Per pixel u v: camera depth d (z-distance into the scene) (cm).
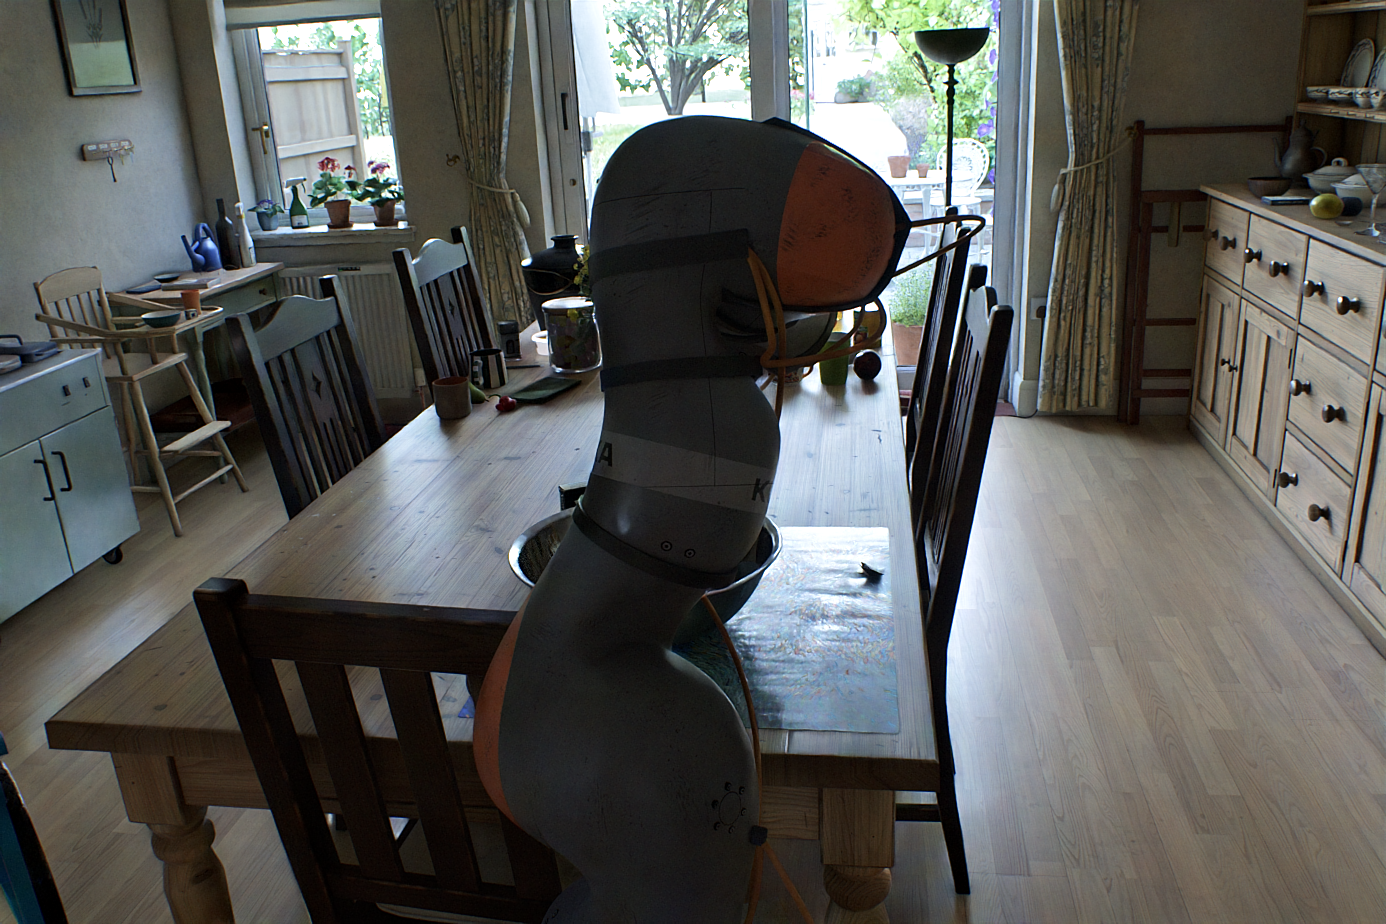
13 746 272.7
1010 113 460.9
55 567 338.1
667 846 76.8
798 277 80.2
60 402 340.9
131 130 451.2
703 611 137.8
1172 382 465.4
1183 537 352.5
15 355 339.6
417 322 271.5
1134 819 225.1
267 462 474.5
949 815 202.1
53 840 236.6
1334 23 388.2
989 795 235.5
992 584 329.1
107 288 437.7
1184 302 454.8
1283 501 345.7
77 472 348.0
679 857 77.2
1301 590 314.0
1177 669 278.4
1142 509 375.6
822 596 158.0
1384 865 207.1
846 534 178.1
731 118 81.7
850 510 187.7
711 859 78.5
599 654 83.1
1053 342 454.4
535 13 468.2
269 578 174.2
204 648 153.1
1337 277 304.6
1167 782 235.8
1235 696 265.2
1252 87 423.6
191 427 451.6
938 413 265.3
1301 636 289.8
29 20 392.6
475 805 137.1
